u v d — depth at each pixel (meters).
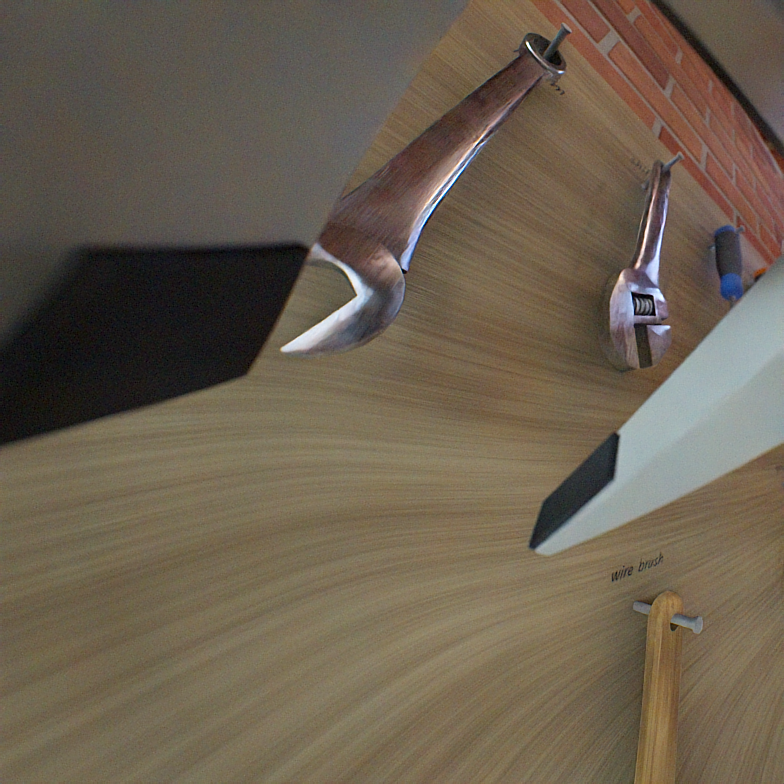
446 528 0.093
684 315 0.270
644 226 0.204
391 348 0.096
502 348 0.133
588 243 0.196
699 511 0.213
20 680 0.053
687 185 0.348
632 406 0.190
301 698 0.065
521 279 0.150
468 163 0.108
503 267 0.143
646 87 0.387
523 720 0.091
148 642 0.057
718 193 0.503
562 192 0.188
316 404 0.075
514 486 0.118
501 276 0.141
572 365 0.162
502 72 0.133
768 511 0.301
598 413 0.167
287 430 0.070
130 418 0.059
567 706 0.103
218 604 0.060
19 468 0.054
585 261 0.190
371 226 0.075
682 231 0.308
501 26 0.172
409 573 0.080
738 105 0.856
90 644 0.055
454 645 0.083
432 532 0.089
